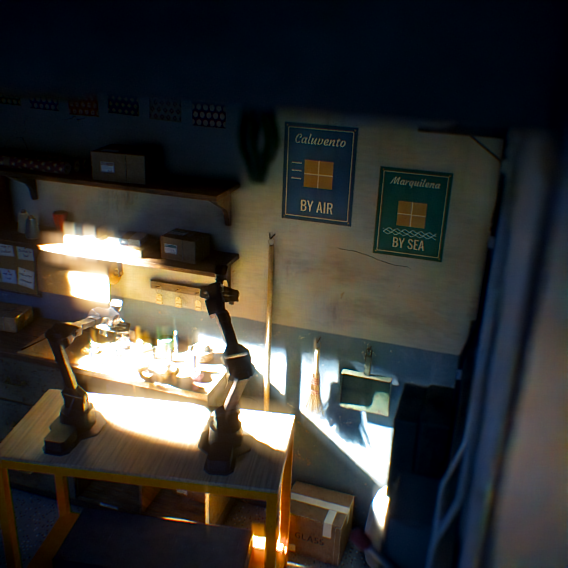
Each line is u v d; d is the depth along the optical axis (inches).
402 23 14.09
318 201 108.52
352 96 14.94
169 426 105.40
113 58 16.39
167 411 109.28
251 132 30.67
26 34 16.89
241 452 99.31
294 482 130.34
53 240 119.37
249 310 119.86
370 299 111.87
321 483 128.41
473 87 14.10
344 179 105.90
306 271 113.70
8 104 120.31
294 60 15.06
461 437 38.13
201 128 110.48
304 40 14.84
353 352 116.36
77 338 127.20
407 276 108.46
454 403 49.15
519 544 11.97
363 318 113.49
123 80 16.51
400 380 115.45
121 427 104.68
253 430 105.22
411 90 14.51
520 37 13.51
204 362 119.90
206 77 15.83
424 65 14.25
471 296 106.33
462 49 13.91
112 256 112.89
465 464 28.67
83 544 110.87
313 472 128.08
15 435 101.76
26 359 120.22
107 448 99.61
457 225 103.07
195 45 15.64
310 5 14.54
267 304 116.16
